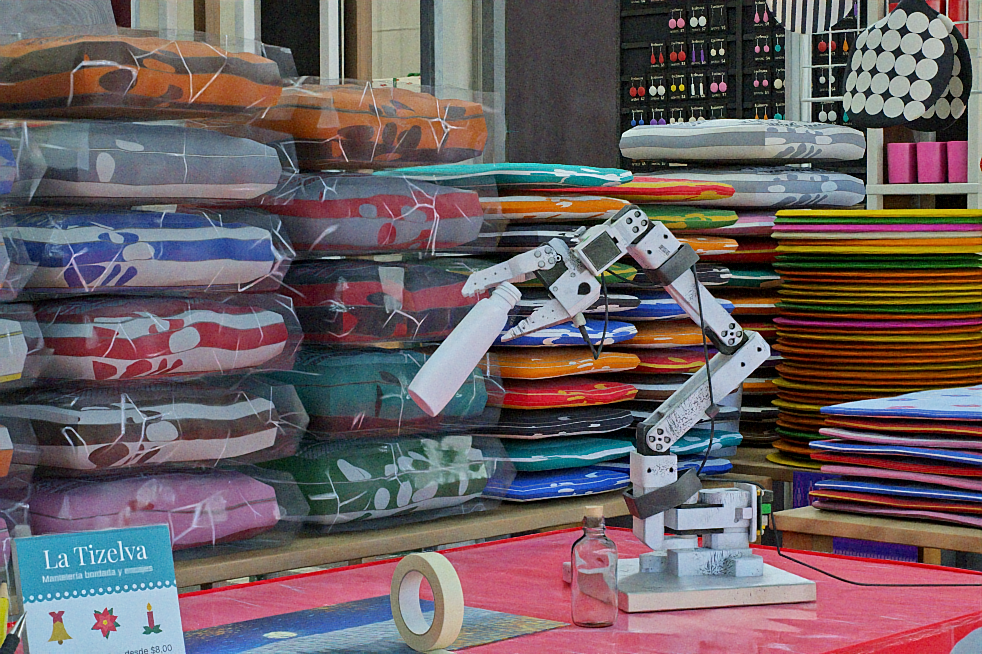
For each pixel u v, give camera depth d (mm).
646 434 1964
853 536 2232
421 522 2316
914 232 2646
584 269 1947
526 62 5488
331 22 3941
